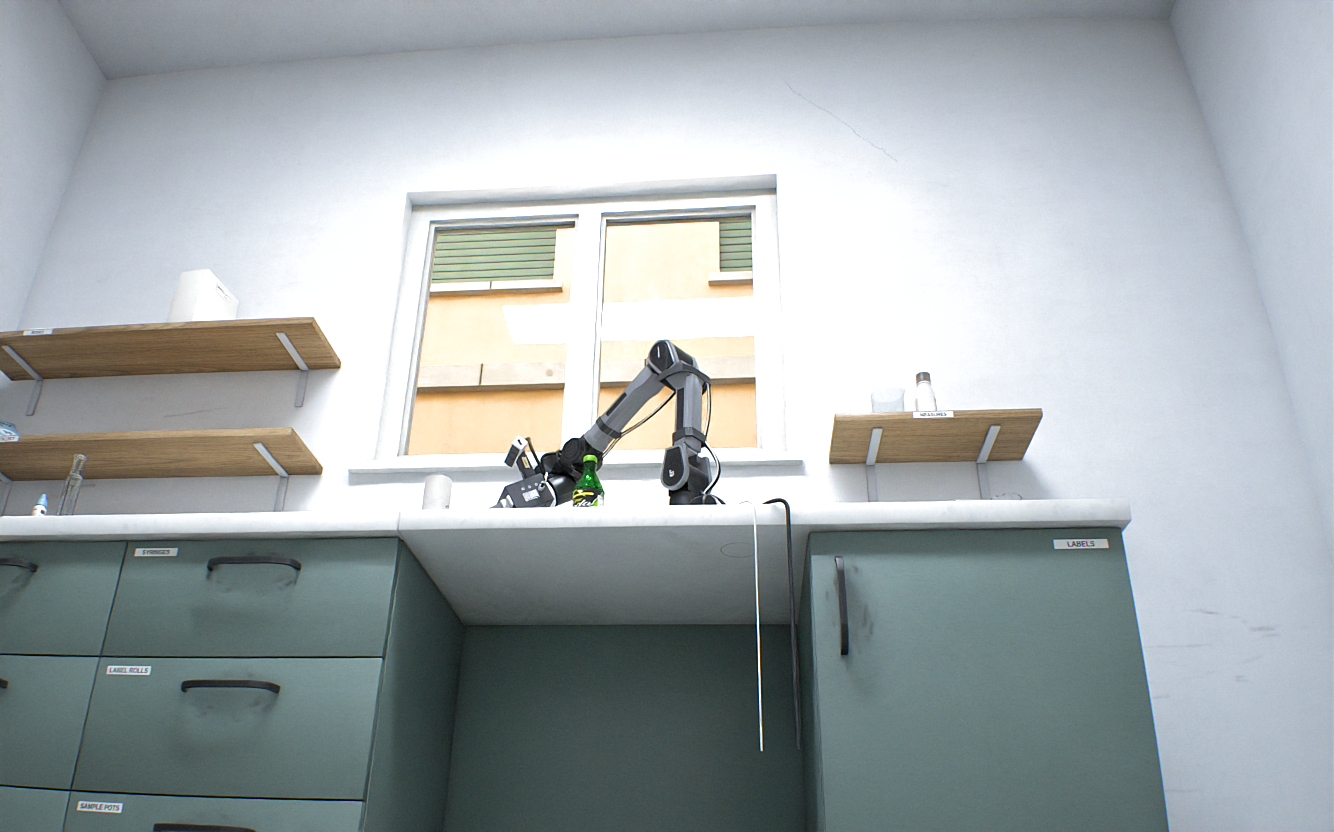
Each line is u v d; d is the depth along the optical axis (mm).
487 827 2110
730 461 2451
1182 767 2065
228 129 3153
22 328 2902
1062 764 1584
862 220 2744
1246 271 2553
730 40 3085
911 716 1641
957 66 2947
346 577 1854
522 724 2194
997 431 2271
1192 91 2827
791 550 1737
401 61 3198
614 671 2222
